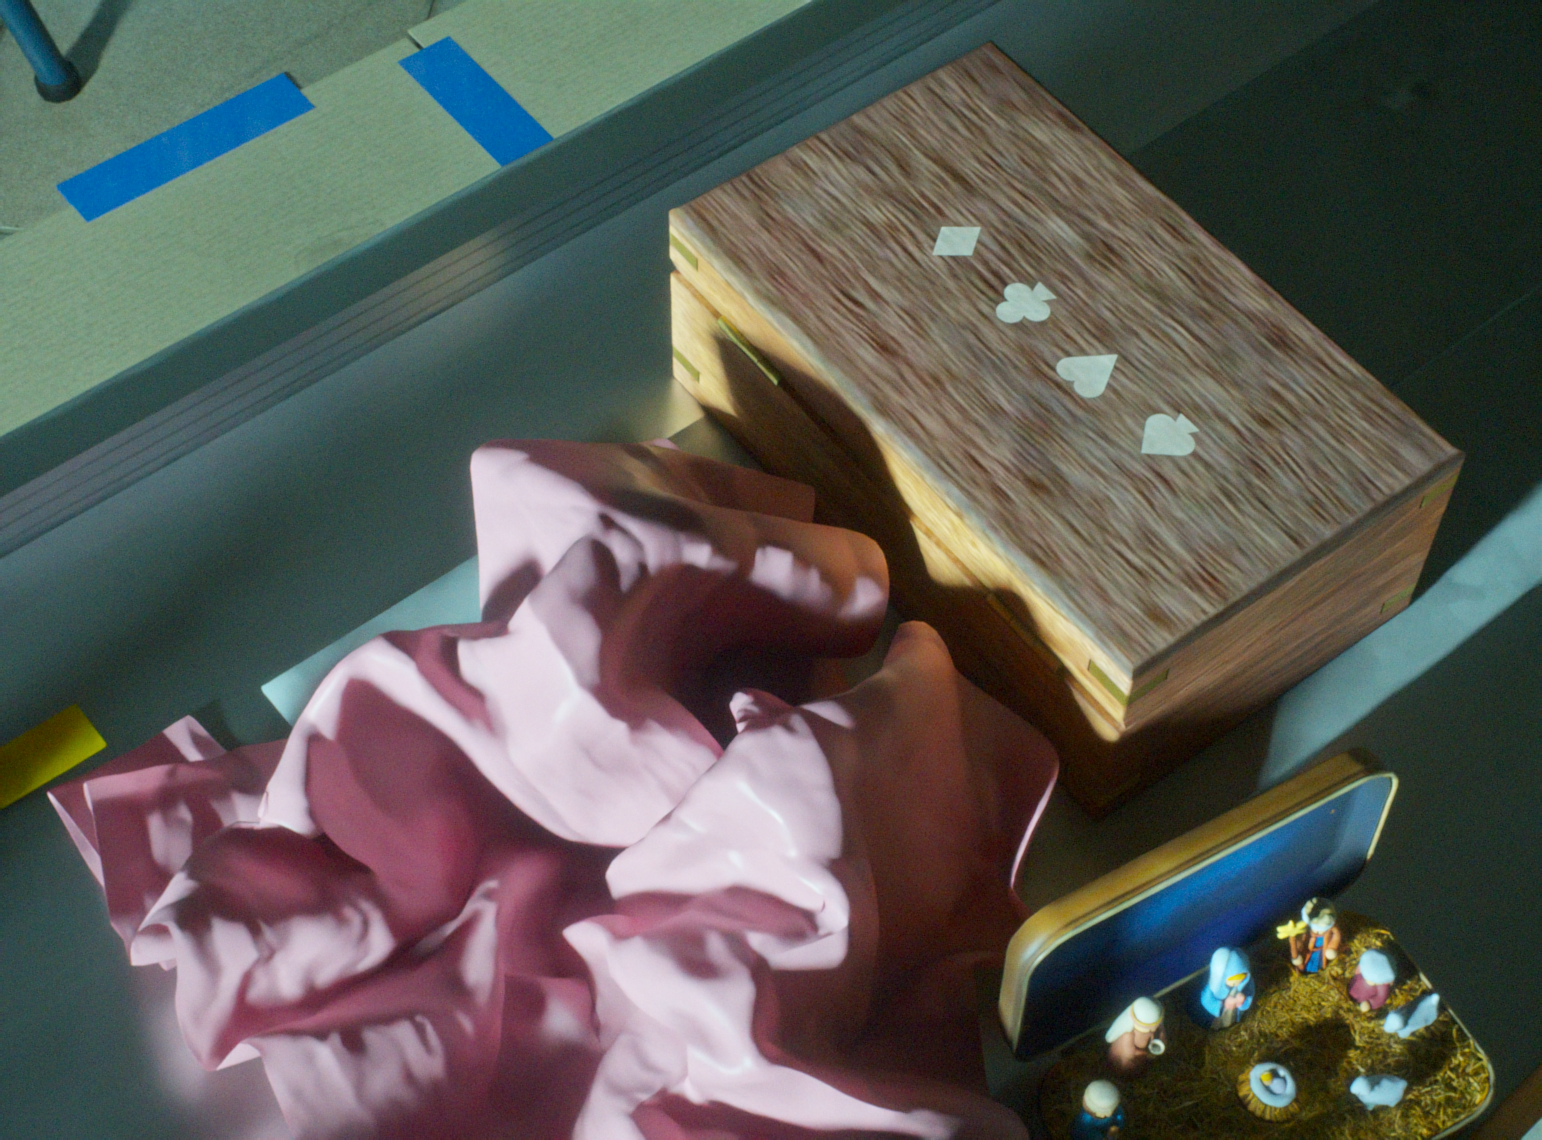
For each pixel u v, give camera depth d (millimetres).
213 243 1882
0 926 608
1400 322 728
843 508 660
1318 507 604
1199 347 632
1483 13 804
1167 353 631
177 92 1978
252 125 1954
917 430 615
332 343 703
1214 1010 571
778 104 765
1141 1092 575
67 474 667
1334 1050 583
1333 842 598
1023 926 540
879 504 641
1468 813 635
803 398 652
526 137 1953
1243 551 596
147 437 678
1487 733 648
